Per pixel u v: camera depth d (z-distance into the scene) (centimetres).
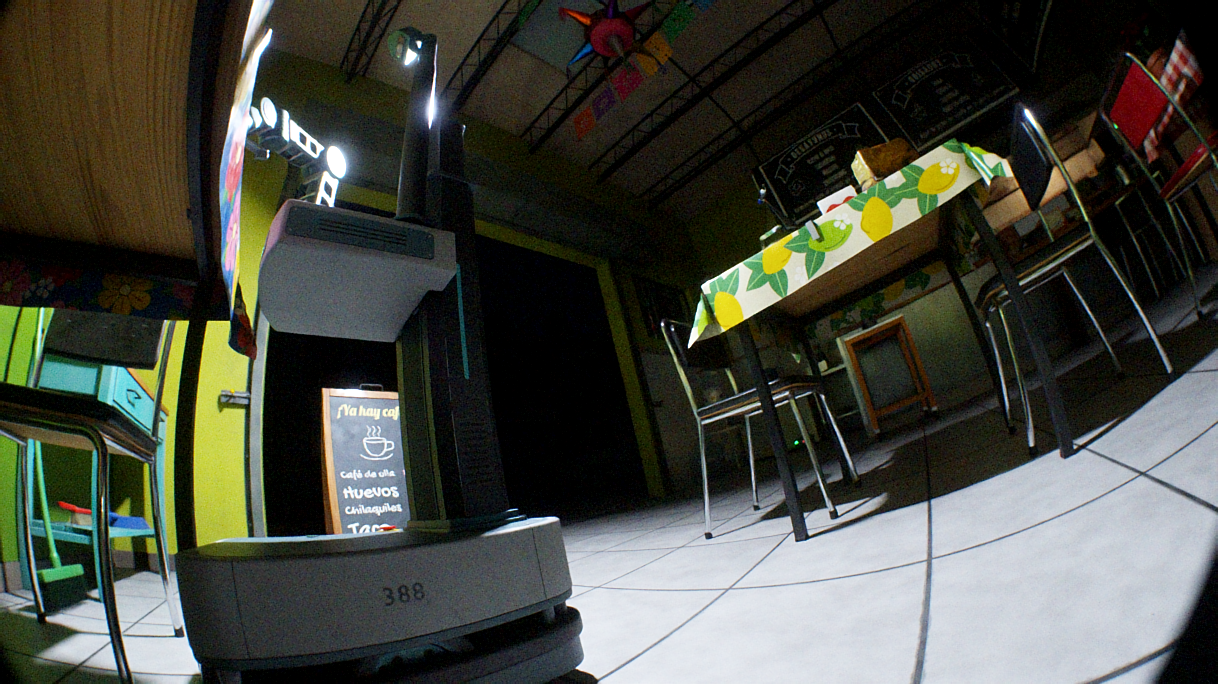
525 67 363.8
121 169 27.6
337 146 232.1
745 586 66.0
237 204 43.1
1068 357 130.3
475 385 62.0
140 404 90.1
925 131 278.7
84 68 13.9
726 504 191.9
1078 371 88.6
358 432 167.0
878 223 74.3
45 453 46.8
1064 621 12.1
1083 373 80.7
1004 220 311.5
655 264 547.6
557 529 49.9
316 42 263.3
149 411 99.6
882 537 61.6
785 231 101.9
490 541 42.4
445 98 375.7
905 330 218.5
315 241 45.7
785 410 468.5
